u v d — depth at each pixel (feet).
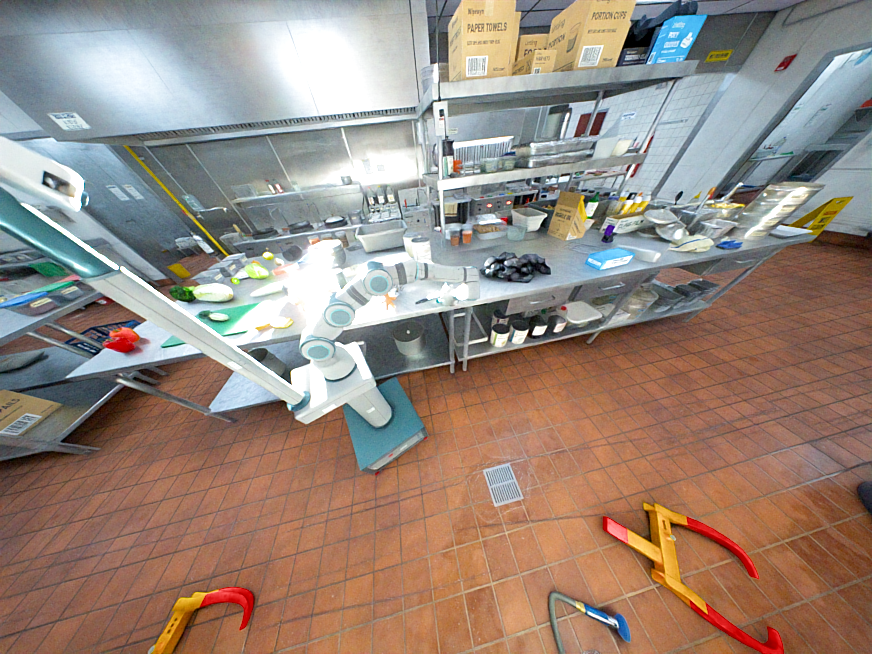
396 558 3.332
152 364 3.274
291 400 2.266
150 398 6.328
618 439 4.333
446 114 3.551
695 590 2.849
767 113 10.644
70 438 5.529
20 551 3.830
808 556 2.980
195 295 4.410
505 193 12.209
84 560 3.655
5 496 4.576
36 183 0.818
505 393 5.372
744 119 11.345
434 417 5.056
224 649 2.833
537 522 3.499
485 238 6.034
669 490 3.655
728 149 12.074
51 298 5.268
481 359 6.309
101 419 5.904
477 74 3.469
